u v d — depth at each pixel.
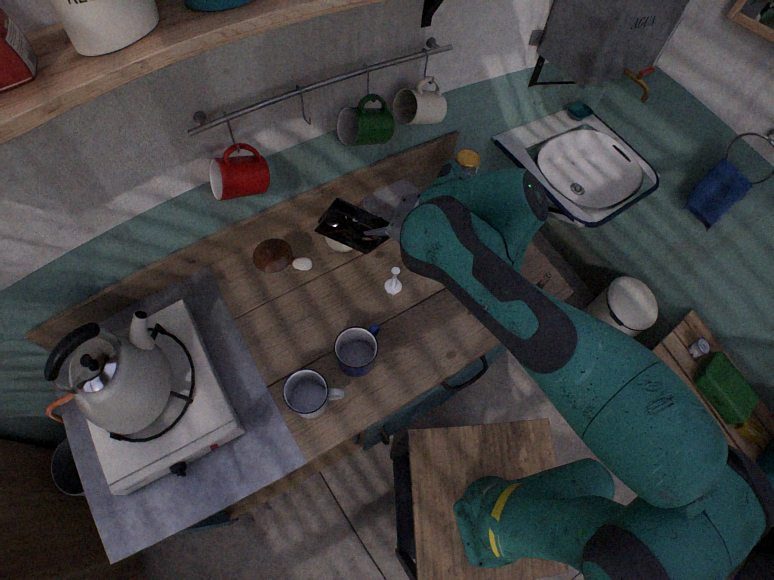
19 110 0.309
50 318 0.777
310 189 0.976
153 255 0.846
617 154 1.308
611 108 1.413
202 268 0.955
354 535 1.425
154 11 0.366
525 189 0.482
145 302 0.904
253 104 0.659
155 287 0.904
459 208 0.449
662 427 0.286
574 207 1.123
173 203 0.770
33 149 0.498
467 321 0.934
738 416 1.172
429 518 0.893
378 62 0.775
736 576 1.342
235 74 0.627
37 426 1.043
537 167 1.188
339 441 0.793
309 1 0.405
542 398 1.722
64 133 0.515
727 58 0.946
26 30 0.383
